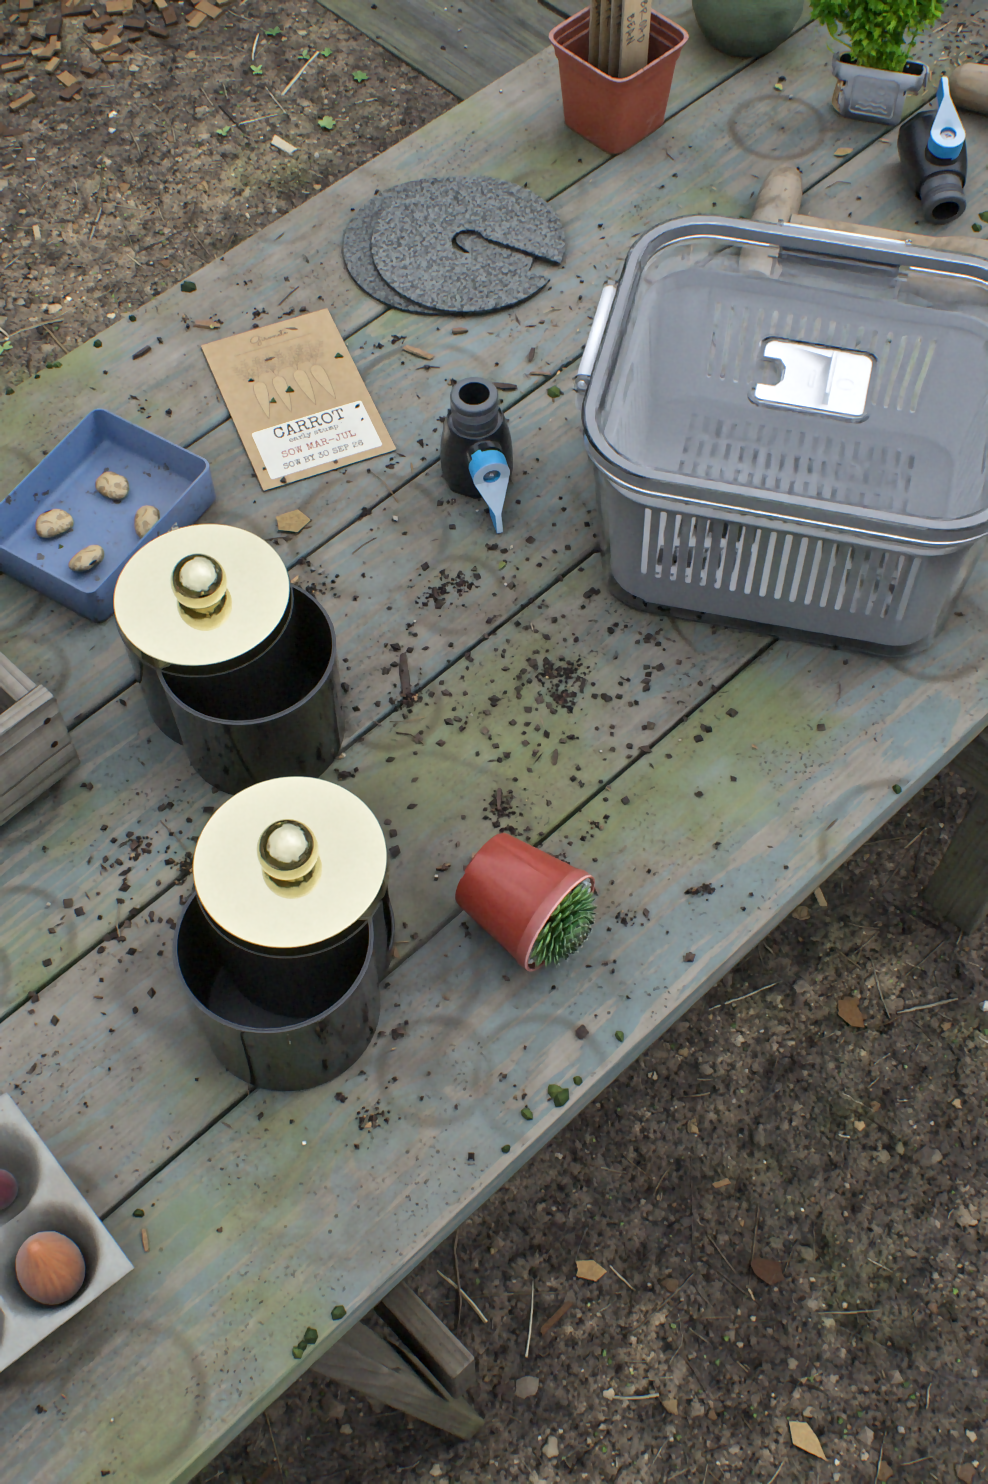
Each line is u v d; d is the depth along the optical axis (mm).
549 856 853
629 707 948
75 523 1018
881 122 1190
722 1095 1649
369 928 796
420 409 1063
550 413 1059
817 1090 1647
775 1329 1536
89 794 925
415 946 879
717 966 869
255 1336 778
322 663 939
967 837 1655
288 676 918
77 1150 824
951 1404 1499
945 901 1725
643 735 939
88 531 1015
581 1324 1545
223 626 877
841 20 1142
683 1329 1536
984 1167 1606
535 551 1005
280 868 786
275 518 1020
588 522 1014
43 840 911
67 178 2321
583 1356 1530
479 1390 1516
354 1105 833
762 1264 1564
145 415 1064
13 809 900
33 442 1054
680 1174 1608
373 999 823
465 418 980
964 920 1718
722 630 974
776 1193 1601
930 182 1123
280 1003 838
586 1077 839
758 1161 1615
